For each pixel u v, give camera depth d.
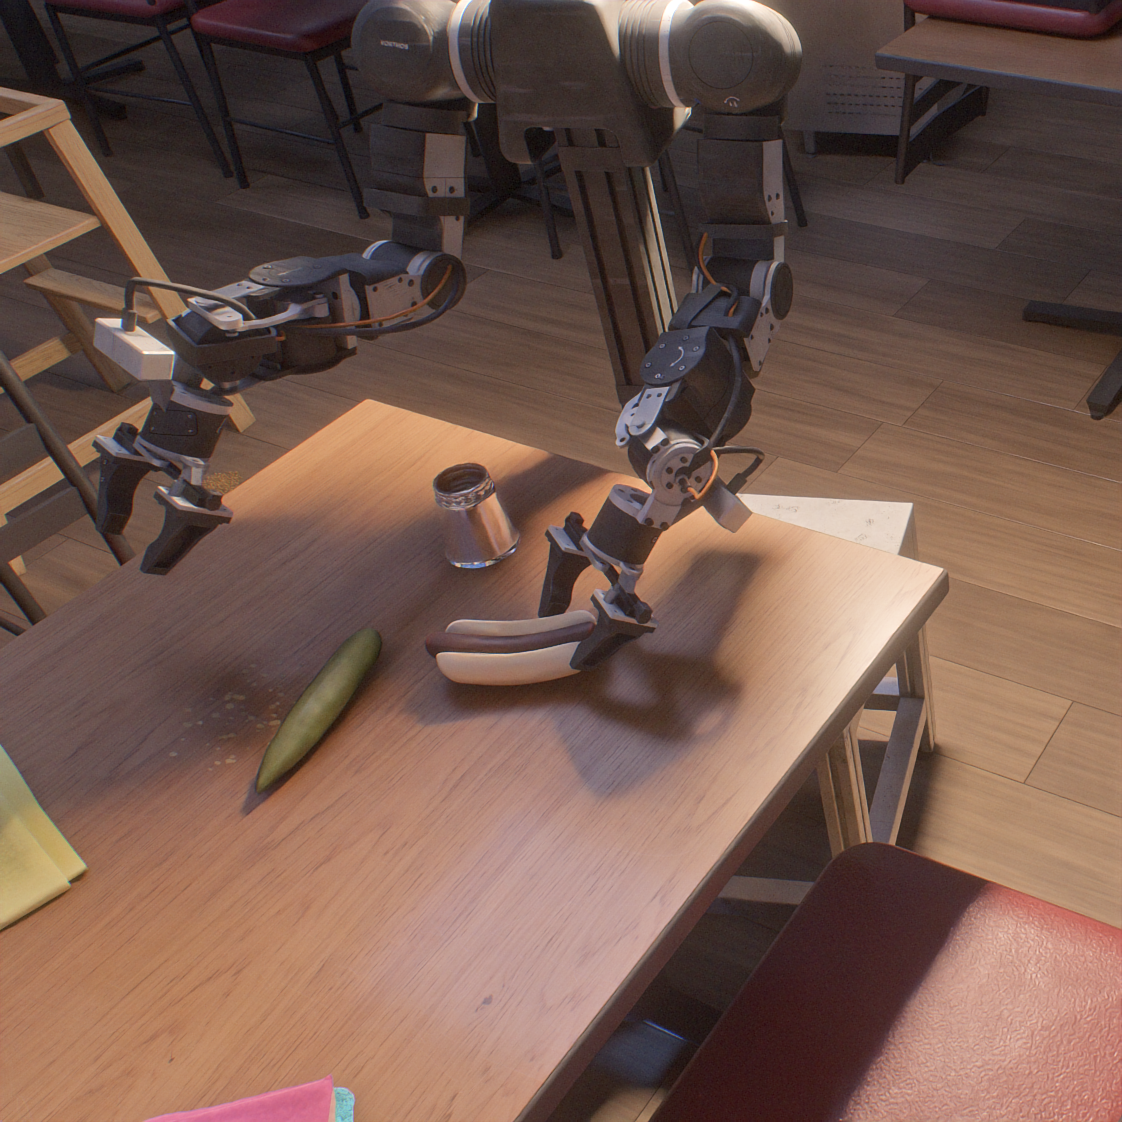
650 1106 1.729
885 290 3.290
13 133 2.361
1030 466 2.739
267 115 4.196
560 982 1.038
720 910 1.818
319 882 1.114
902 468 2.743
